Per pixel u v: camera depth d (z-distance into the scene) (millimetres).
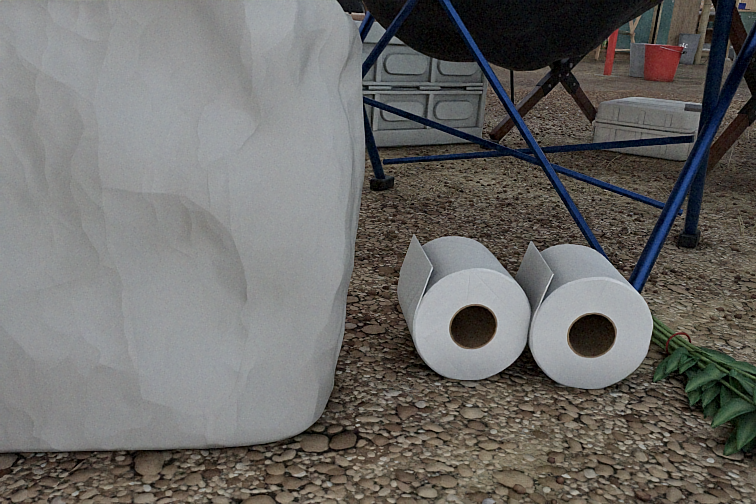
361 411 611
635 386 689
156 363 511
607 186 1157
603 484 536
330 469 531
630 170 1784
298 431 561
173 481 506
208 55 464
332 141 493
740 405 610
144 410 517
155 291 507
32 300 489
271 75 461
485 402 640
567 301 652
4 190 471
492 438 585
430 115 1911
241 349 527
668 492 533
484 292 652
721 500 529
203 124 469
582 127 2494
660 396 673
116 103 465
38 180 470
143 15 457
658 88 4647
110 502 481
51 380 497
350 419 598
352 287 888
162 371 513
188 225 491
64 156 466
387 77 1817
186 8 453
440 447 567
